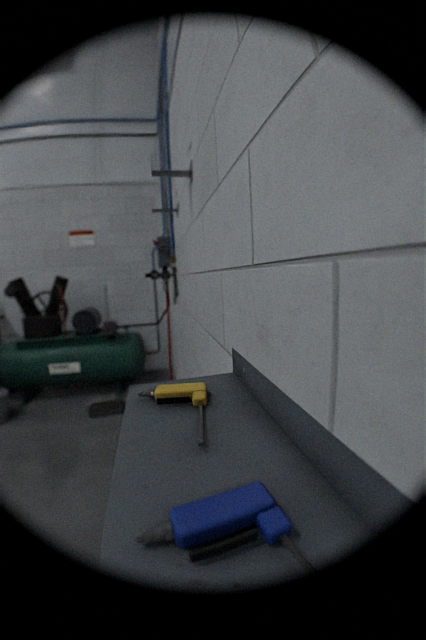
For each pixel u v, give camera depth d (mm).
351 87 181
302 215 279
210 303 783
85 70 2795
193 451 323
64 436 1891
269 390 396
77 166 2927
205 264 816
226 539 182
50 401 2492
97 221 3046
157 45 2874
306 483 255
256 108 362
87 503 1254
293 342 318
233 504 211
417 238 150
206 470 287
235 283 529
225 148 527
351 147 196
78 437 1885
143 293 3247
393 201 165
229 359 615
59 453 1680
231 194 514
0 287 2867
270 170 342
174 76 1289
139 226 3158
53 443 1793
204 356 951
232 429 369
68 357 2441
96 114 2902
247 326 477
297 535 194
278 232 336
